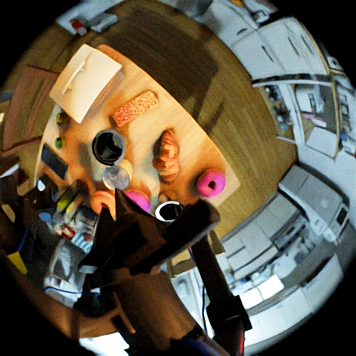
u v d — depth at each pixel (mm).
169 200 341
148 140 313
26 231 66
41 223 1152
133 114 264
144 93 256
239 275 1160
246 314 97
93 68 143
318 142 746
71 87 143
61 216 198
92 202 323
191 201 430
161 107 280
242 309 113
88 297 142
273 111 928
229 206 1507
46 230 1240
